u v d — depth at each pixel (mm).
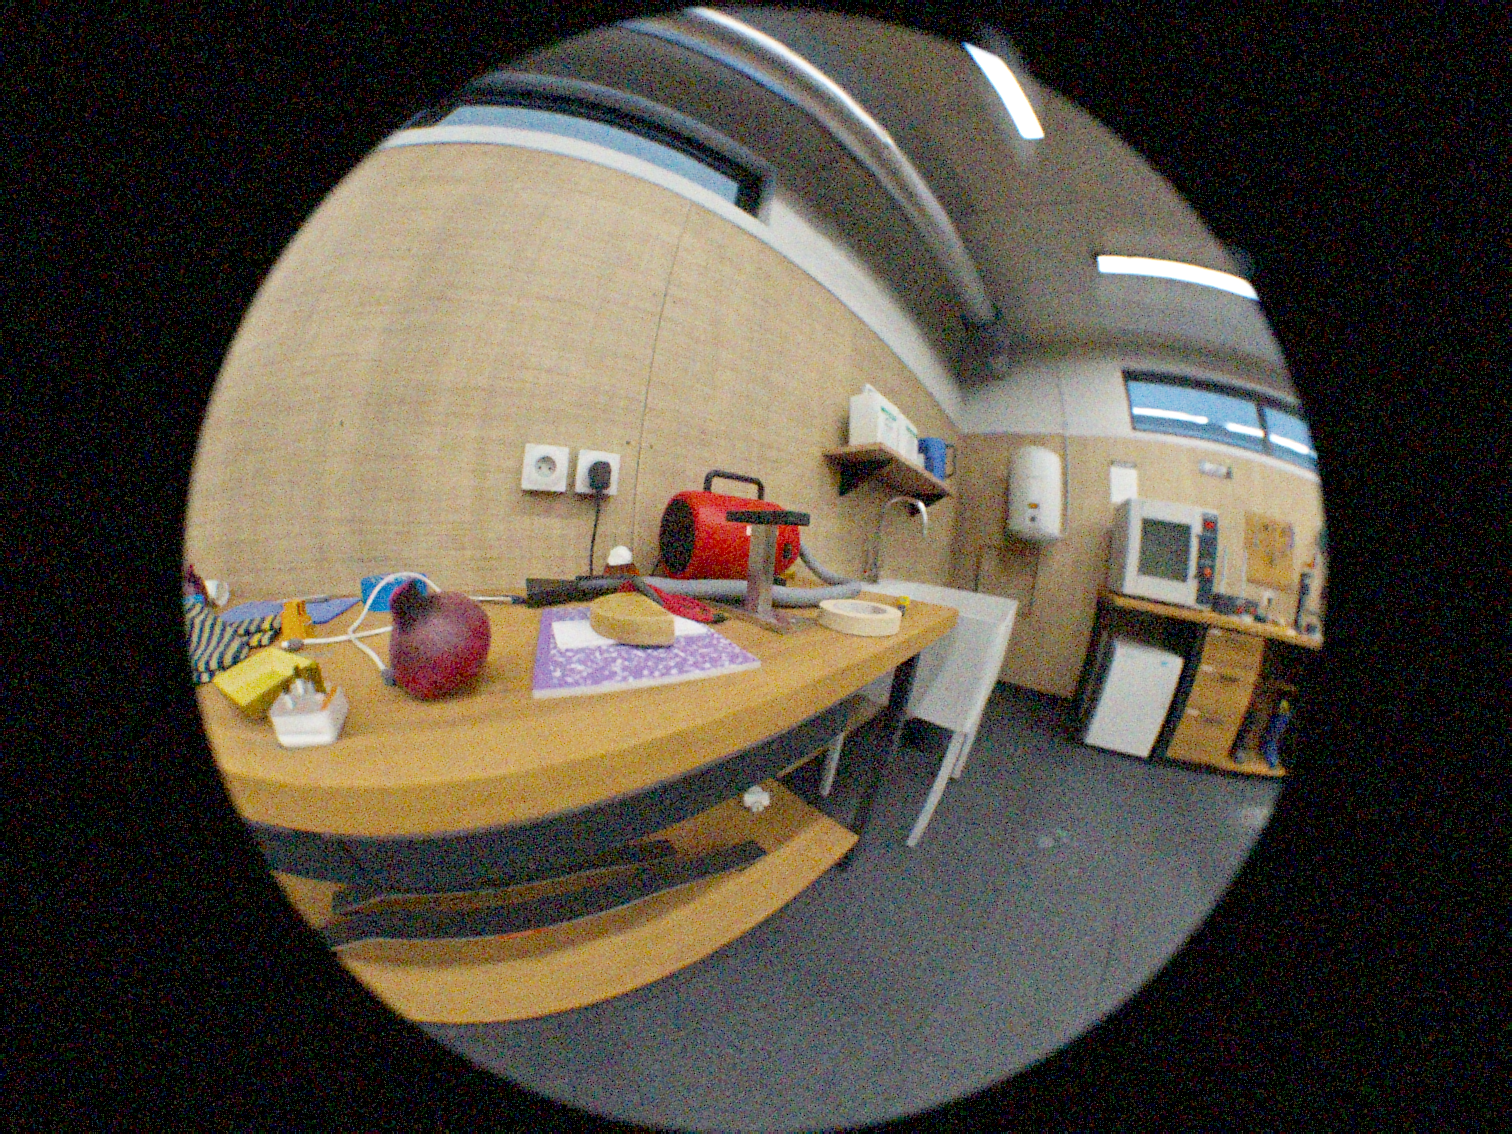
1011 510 1721
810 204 798
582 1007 164
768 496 877
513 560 490
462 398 371
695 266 597
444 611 155
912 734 1409
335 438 212
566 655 250
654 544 679
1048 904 377
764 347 787
